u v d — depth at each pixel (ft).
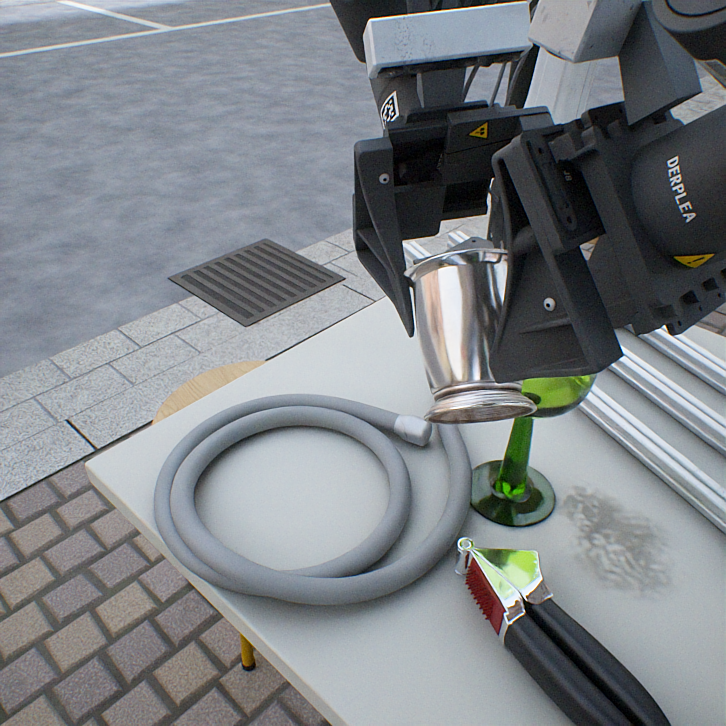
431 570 1.660
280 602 1.585
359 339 2.466
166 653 4.078
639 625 1.544
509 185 0.929
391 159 1.280
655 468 1.916
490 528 1.767
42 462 5.352
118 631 4.191
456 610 1.572
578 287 0.920
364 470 1.933
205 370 6.339
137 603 4.343
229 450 1.995
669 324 0.927
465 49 1.215
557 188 0.901
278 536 1.741
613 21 0.828
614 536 1.749
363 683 1.430
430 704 1.395
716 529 1.770
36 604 4.346
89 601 4.356
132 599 4.367
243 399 2.185
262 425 2.028
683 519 1.796
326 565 1.599
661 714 1.293
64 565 4.572
